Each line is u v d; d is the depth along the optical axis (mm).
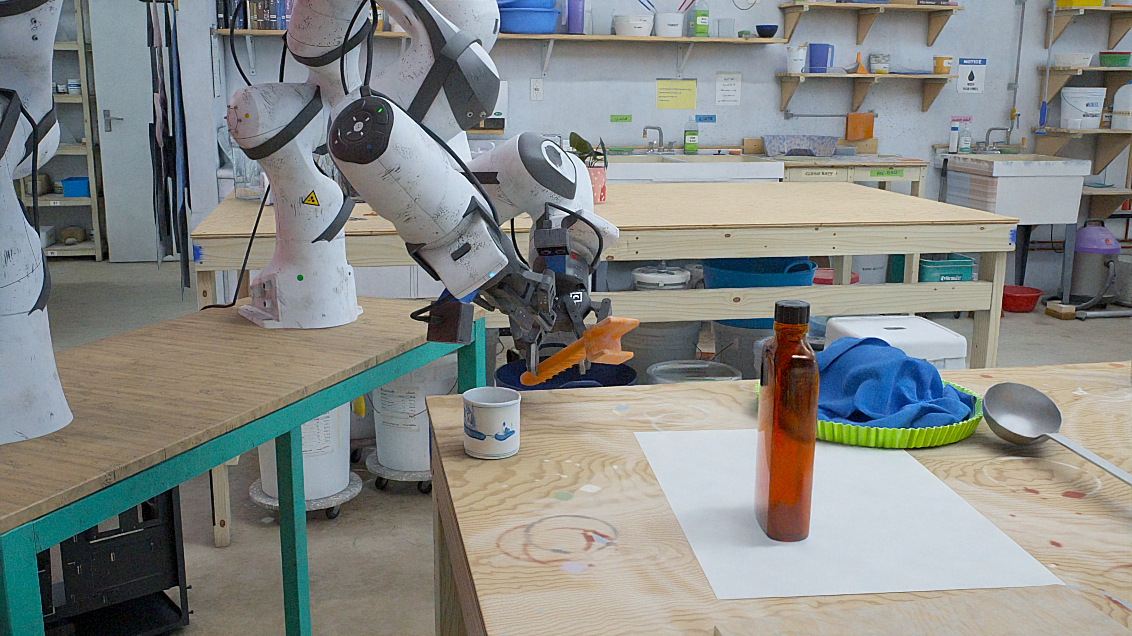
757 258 4071
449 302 1091
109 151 7502
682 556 941
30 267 1187
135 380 1429
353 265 2930
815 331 3896
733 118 6178
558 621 827
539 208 1445
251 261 2873
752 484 1109
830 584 890
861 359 1328
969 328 5888
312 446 3148
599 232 1376
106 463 1123
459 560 1051
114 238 7634
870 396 1284
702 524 1008
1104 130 6234
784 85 6148
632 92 6028
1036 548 963
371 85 1058
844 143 6327
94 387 1395
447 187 1025
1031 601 830
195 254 2840
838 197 3856
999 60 6429
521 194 1412
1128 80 6386
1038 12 6412
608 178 5449
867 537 982
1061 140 6348
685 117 6120
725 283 3750
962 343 2959
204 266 2852
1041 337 5696
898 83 6333
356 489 3276
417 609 2722
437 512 1317
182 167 5023
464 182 1057
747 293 3222
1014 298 6264
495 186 1415
